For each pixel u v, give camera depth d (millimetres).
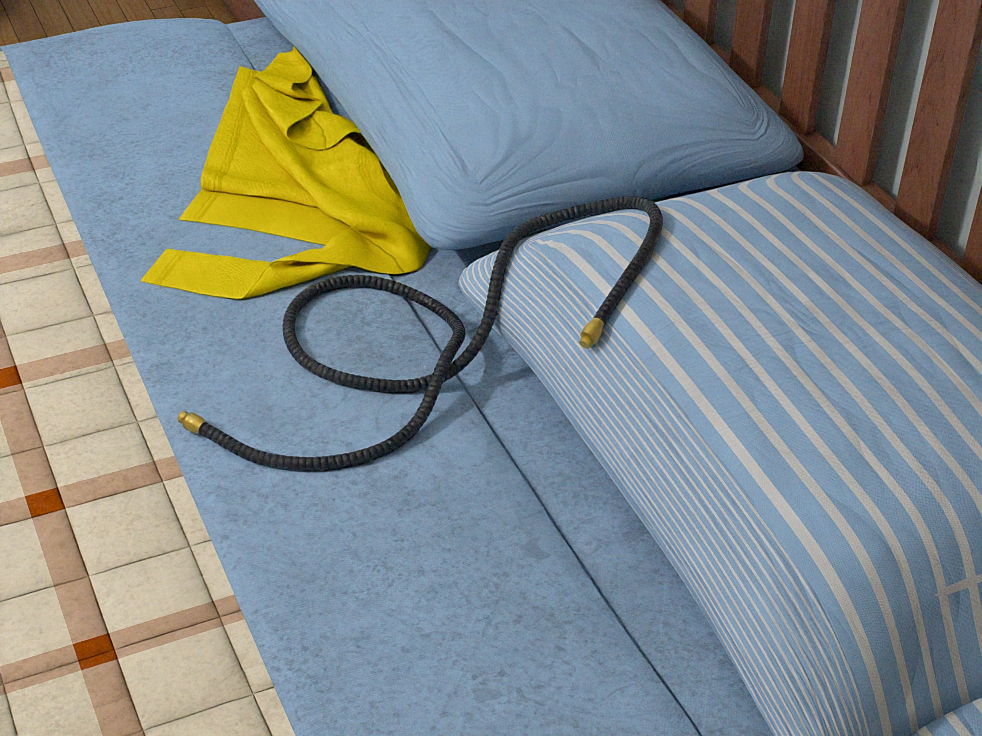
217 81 2025
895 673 1253
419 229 1718
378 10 1934
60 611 1343
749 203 1620
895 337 1432
